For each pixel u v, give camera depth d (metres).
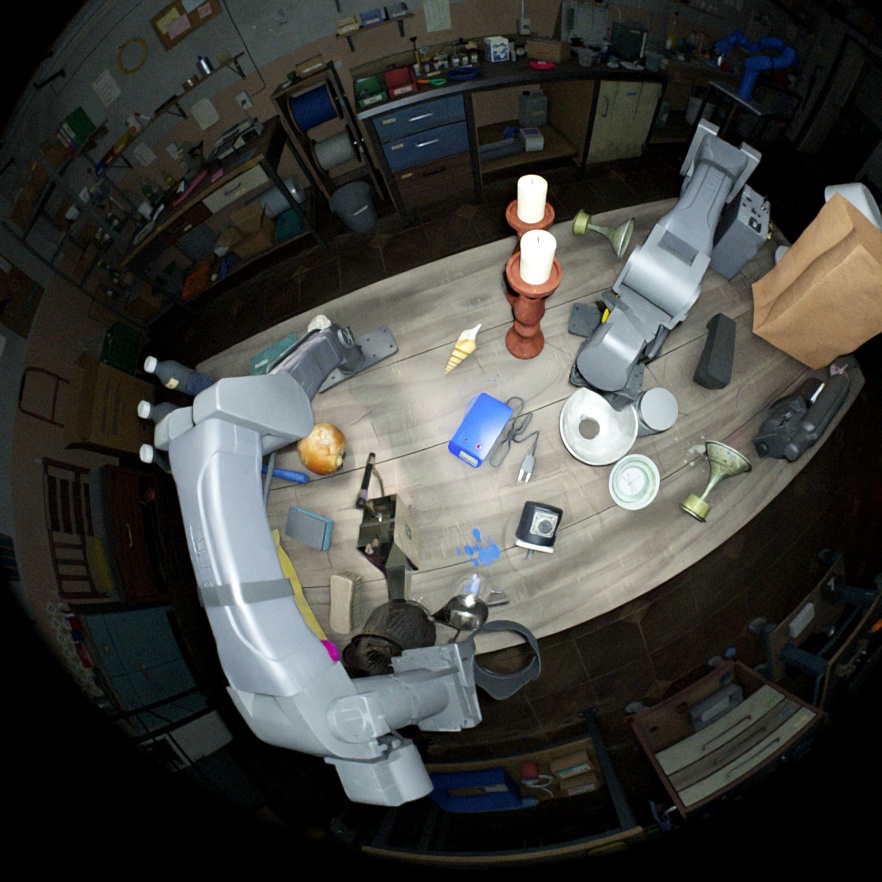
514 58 1.151
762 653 0.538
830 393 0.307
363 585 0.419
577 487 0.463
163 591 0.892
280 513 0.479
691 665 0.652
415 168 1.419
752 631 0.595
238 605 0.094
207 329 1.659
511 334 0.572
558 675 0.766
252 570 0.119
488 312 0.610
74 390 0.841
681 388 0.507
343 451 0.507
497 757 0.457
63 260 0.850
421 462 0.506
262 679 0.070
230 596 0.094
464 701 0.156
